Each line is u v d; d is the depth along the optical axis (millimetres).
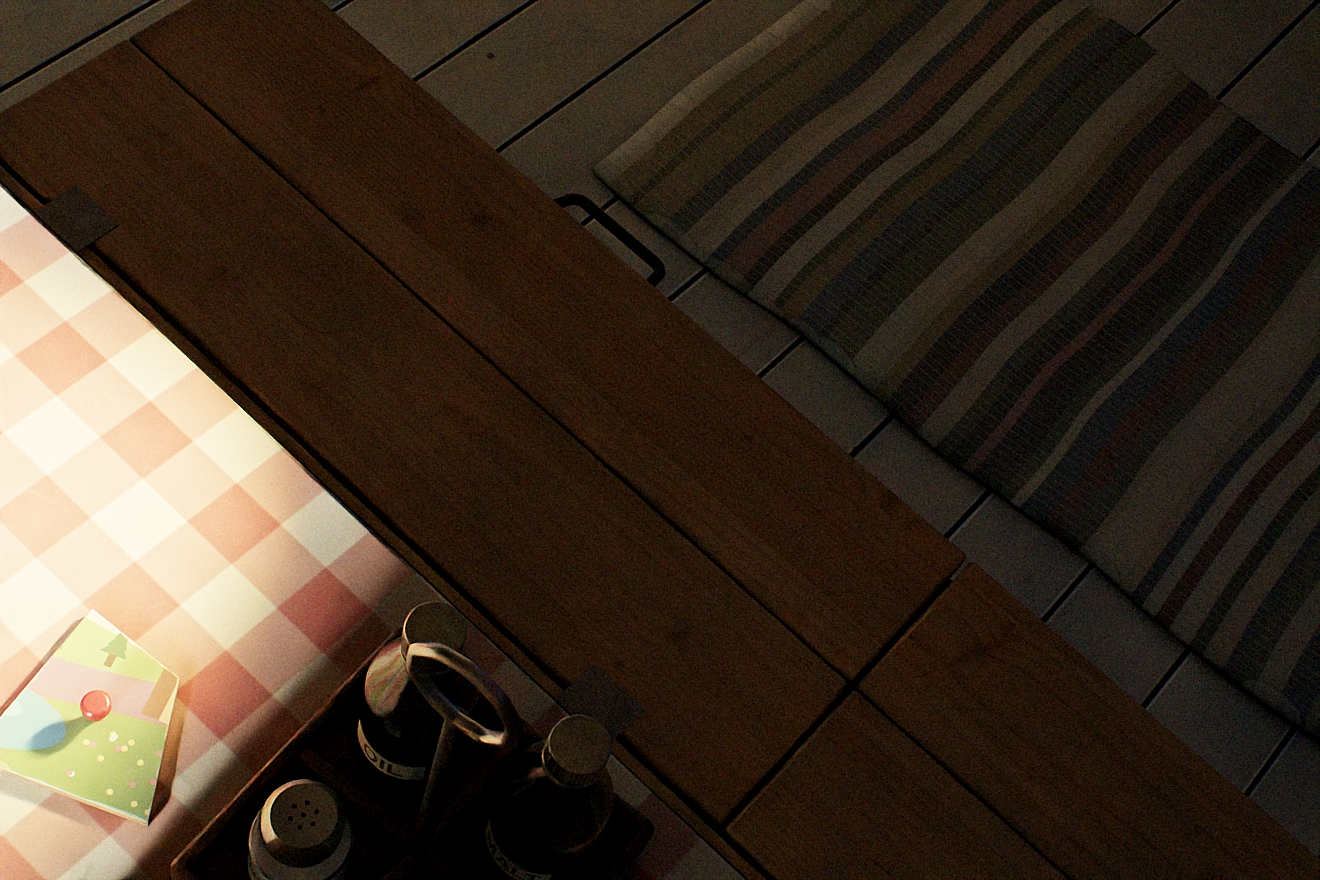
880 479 1981
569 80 2173
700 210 2102
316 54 1535
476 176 1506
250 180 1456
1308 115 2413
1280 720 1935
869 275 2109
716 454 1420
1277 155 2347
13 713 896
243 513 982
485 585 1322
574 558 1348
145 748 901
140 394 1004
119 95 1471
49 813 881
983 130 2266
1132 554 1989
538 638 1310
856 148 2207
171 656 933
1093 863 1313
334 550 982
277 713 930
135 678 917
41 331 1011
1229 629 1965
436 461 1364
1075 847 1316
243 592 959
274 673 940
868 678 1350
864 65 2276
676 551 1369
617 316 1465
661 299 1483
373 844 900
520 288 1459
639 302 1477
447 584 1316
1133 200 2260
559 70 2178
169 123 1468
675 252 2078
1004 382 2072
